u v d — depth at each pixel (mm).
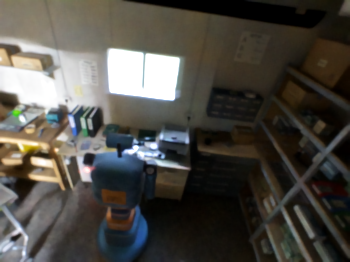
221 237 2264
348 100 1272
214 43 1918
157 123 2547
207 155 2212
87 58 2064
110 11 1788
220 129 2561
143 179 1521
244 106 2328
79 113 2324
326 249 1416
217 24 1815
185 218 2405
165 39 1916
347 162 1254
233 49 1944
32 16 1847
